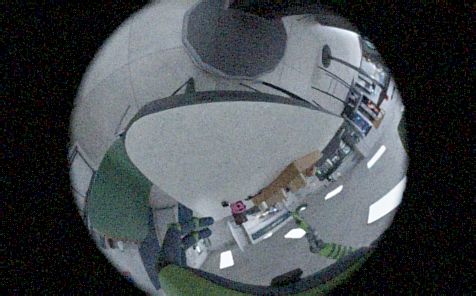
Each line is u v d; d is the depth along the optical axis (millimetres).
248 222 6164
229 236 5231
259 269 1198
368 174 1124
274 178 260
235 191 184
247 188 205
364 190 945
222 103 50
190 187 102
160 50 255
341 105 2178
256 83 746
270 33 254
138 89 350
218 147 75
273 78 754
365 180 1151
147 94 420
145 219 287
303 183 195
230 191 171
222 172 106
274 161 153
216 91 60
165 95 508
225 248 4279
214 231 5365
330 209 2115
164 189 83
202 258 2480
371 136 1562
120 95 267
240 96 56
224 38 246
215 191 141
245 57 356
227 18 155
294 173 207
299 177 209
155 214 1621
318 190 5445
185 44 209
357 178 1783
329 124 180
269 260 1508
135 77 276
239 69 401
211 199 166
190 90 207
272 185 282
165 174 69
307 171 387
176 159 64
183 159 67
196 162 76
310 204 4671
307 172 387
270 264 1273
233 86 698
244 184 173
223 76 406
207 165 85
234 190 176
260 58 377
